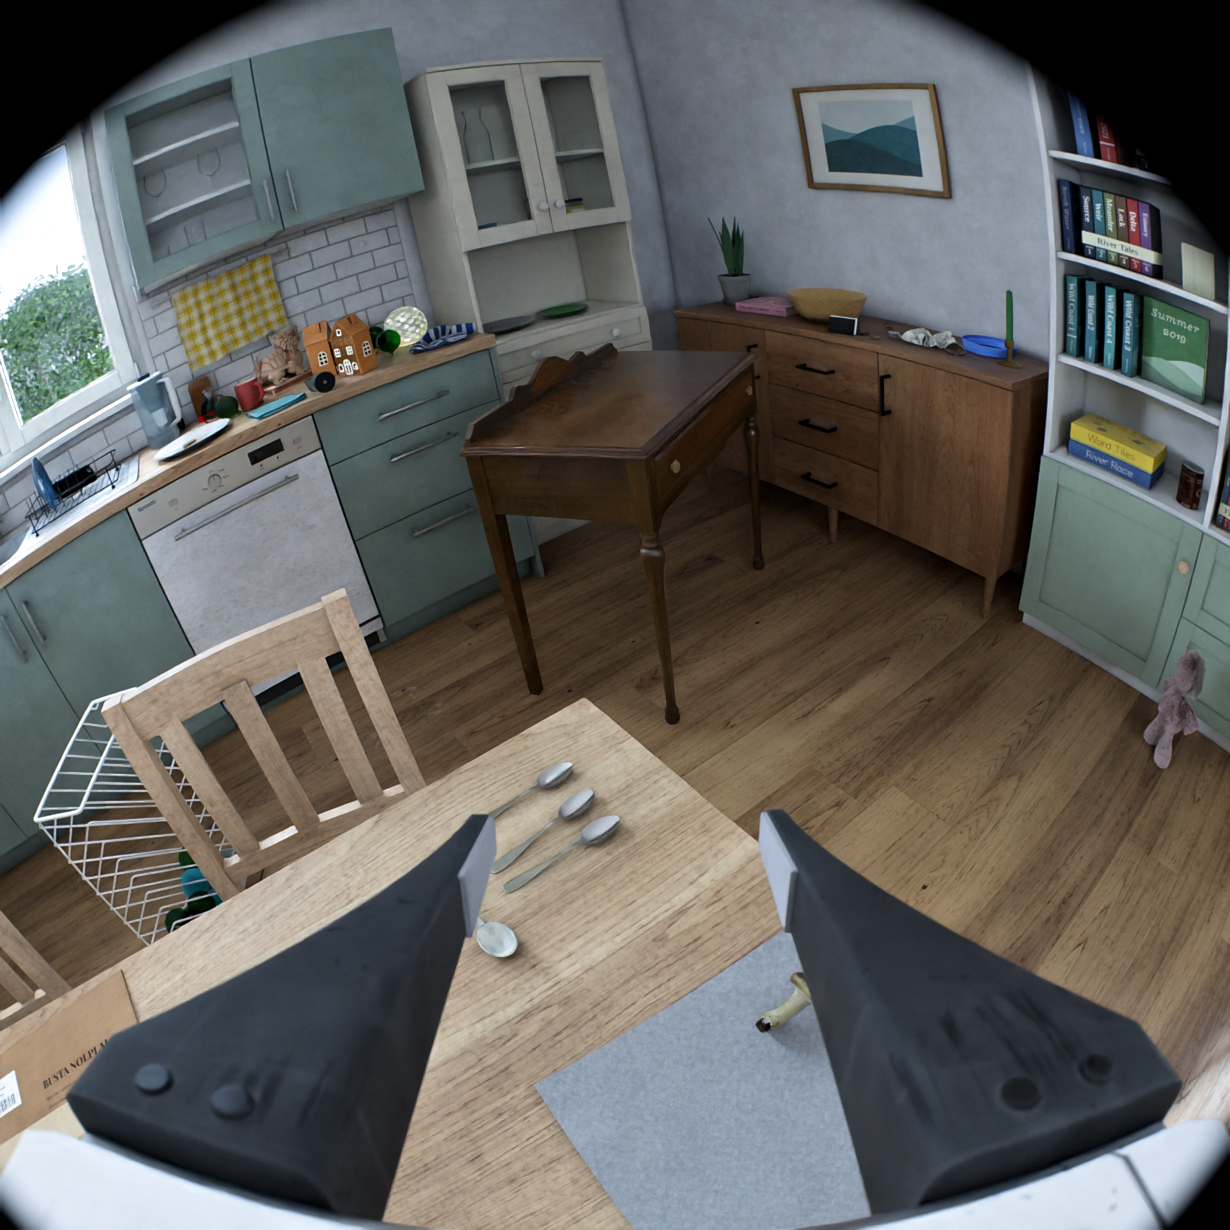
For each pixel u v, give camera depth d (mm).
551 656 2195
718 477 3009
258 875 1691
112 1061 56
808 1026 499
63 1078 501
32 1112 461
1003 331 1719
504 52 1821
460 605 2492
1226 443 1082
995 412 1563
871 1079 66
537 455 1489
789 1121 441
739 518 2692
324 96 1407
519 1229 407
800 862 112
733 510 2749
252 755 2068
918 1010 68
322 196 1631
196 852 957
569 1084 495
